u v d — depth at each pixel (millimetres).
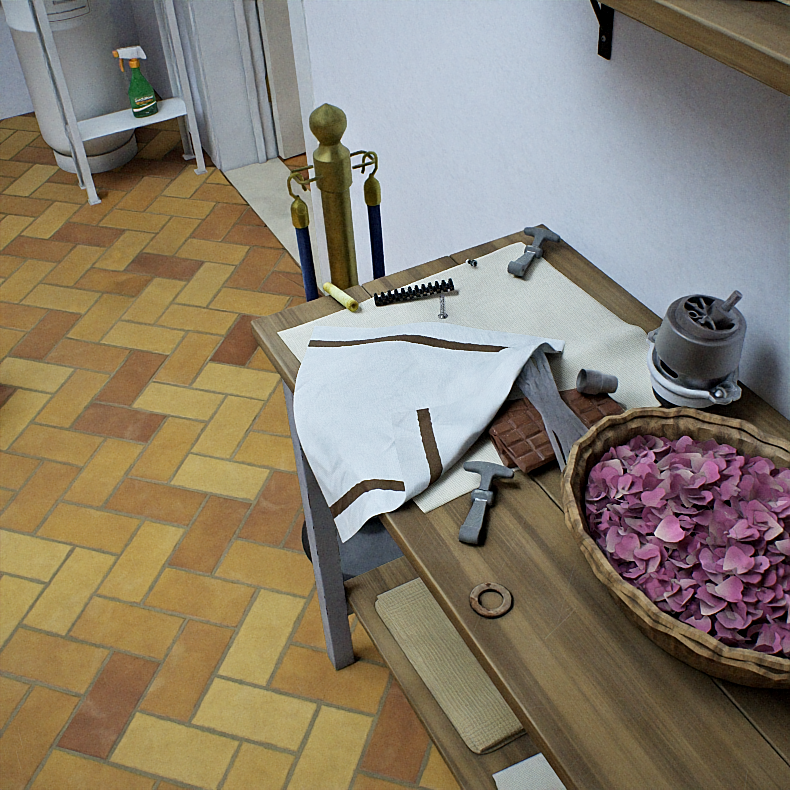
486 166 1779
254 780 1796
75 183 3503
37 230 3276
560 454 1175
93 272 3069
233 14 3203
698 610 949
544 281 1503
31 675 1990
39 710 1929
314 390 1337
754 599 937
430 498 1185
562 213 1605
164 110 3385
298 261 3050
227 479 2369
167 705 1921
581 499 1061
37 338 2831
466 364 1366
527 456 1195
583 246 1583
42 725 1904
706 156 1257
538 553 1115
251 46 3289
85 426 2539
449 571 1103
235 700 1921
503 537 1135
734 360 1205
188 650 2013
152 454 2448
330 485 1289
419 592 1819
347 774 1795
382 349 1377
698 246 1331
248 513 2285
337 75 2258
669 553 1005
